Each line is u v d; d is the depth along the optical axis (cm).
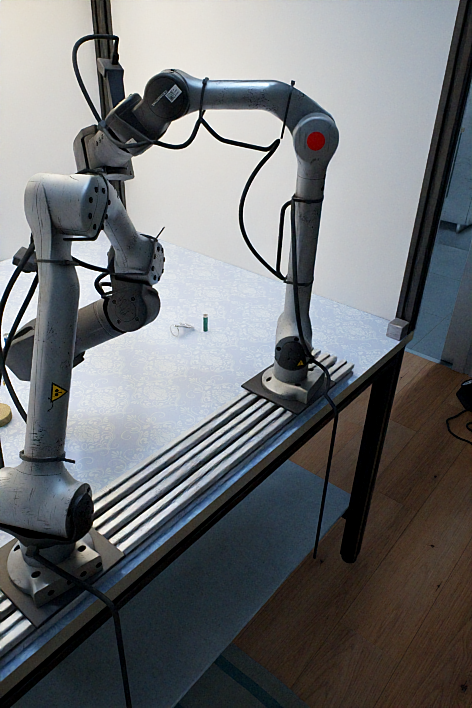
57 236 61.9
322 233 141.1
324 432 231.7
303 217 87.9
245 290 150.8
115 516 79.5
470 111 409.0
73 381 111.9
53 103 157.6
